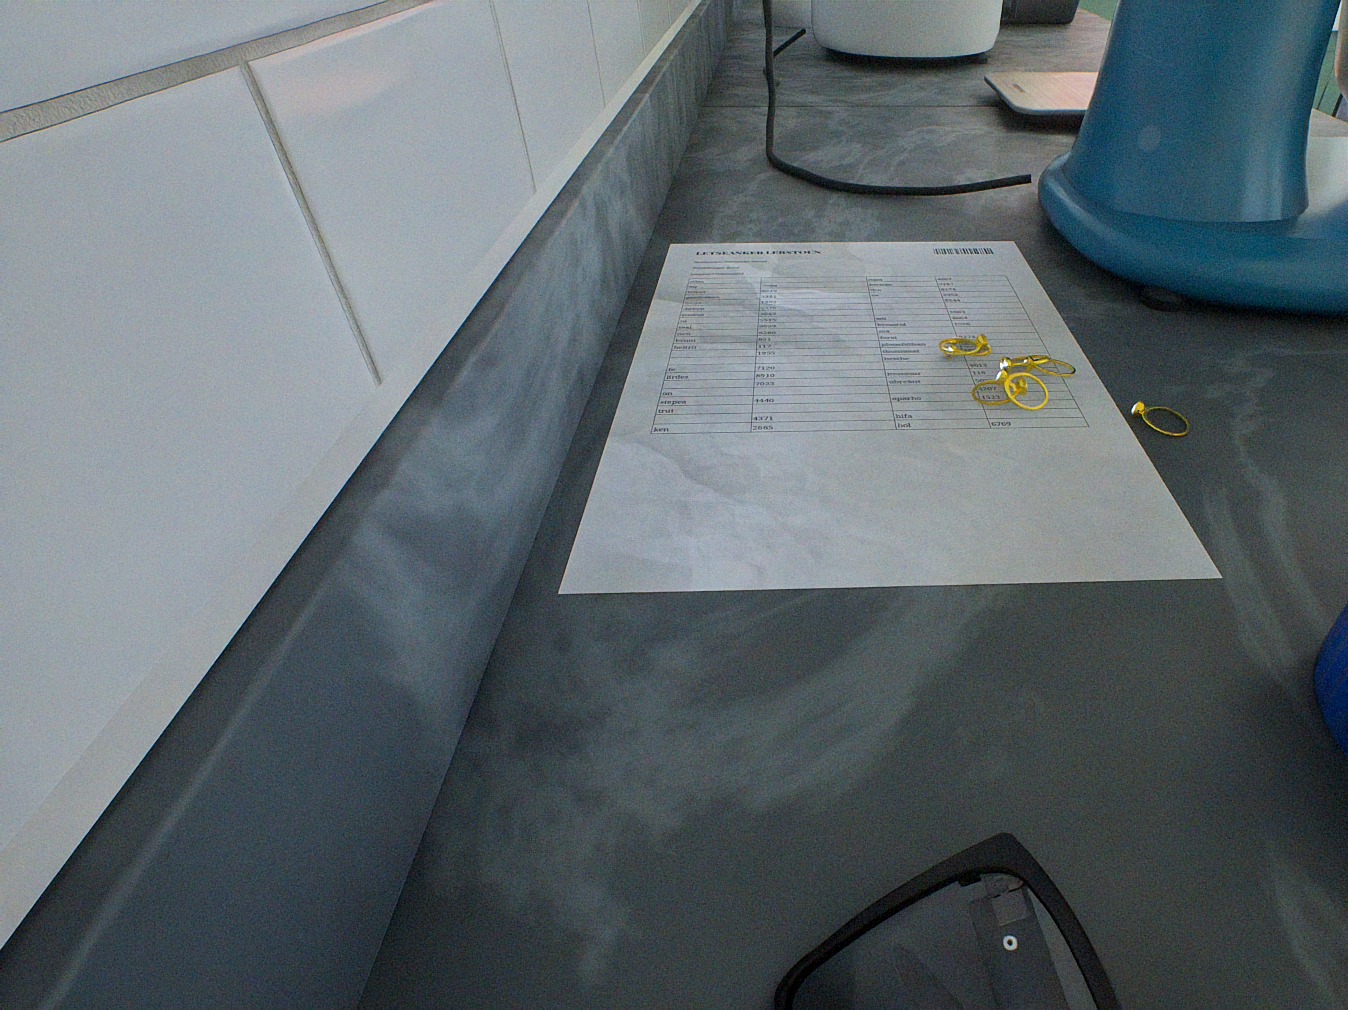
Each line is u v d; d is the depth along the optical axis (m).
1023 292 0.413
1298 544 0.257
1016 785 0.188
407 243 0.200
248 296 0.141
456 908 0.165
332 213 0.168
